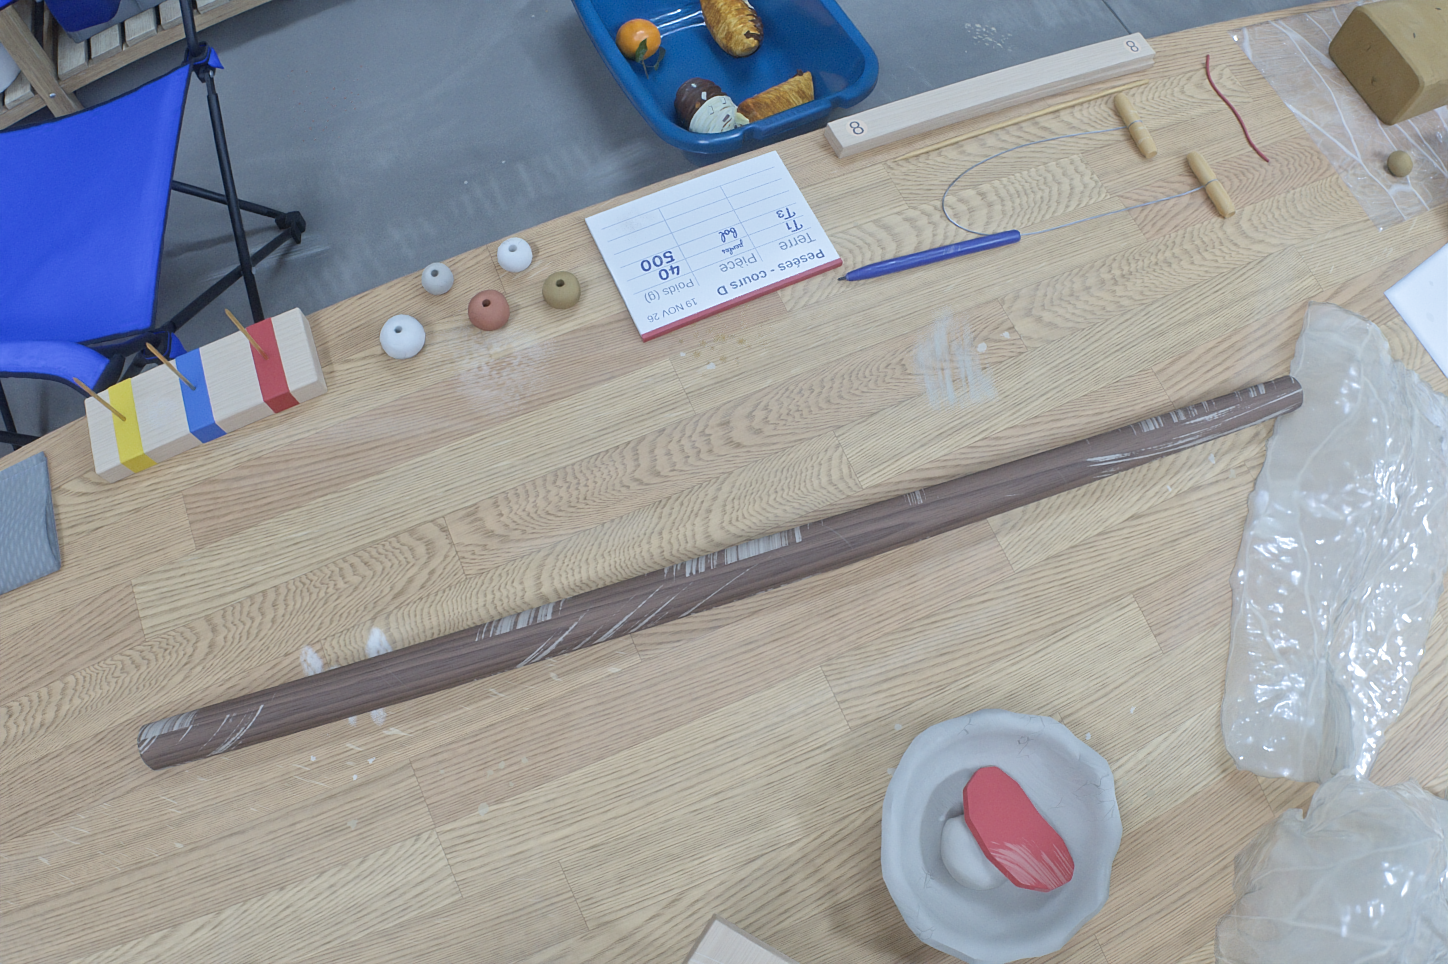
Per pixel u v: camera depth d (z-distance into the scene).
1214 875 0.571
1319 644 0.606
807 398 0.658
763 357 0.666
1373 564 0.633
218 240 1.575
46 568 0.584
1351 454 0.621
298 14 1.745
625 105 1.694
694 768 0.580
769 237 0.689
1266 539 0.635
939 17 1.803
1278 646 0.620
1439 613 0.633
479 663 0.565
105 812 0.546
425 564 0.610
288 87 1.685
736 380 0.660
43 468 0.609
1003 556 0.631
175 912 0.530
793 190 0.703
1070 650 0.613
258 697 0.551
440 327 0.662
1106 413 0.667
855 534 0.598
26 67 1.448
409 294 0.669
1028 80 0.738
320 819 0.556
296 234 1.556
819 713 0.594
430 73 1.703
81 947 0.516
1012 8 1.825
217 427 0.616
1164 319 0.694
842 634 0.610
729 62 1.732
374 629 0.595
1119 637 0.618
